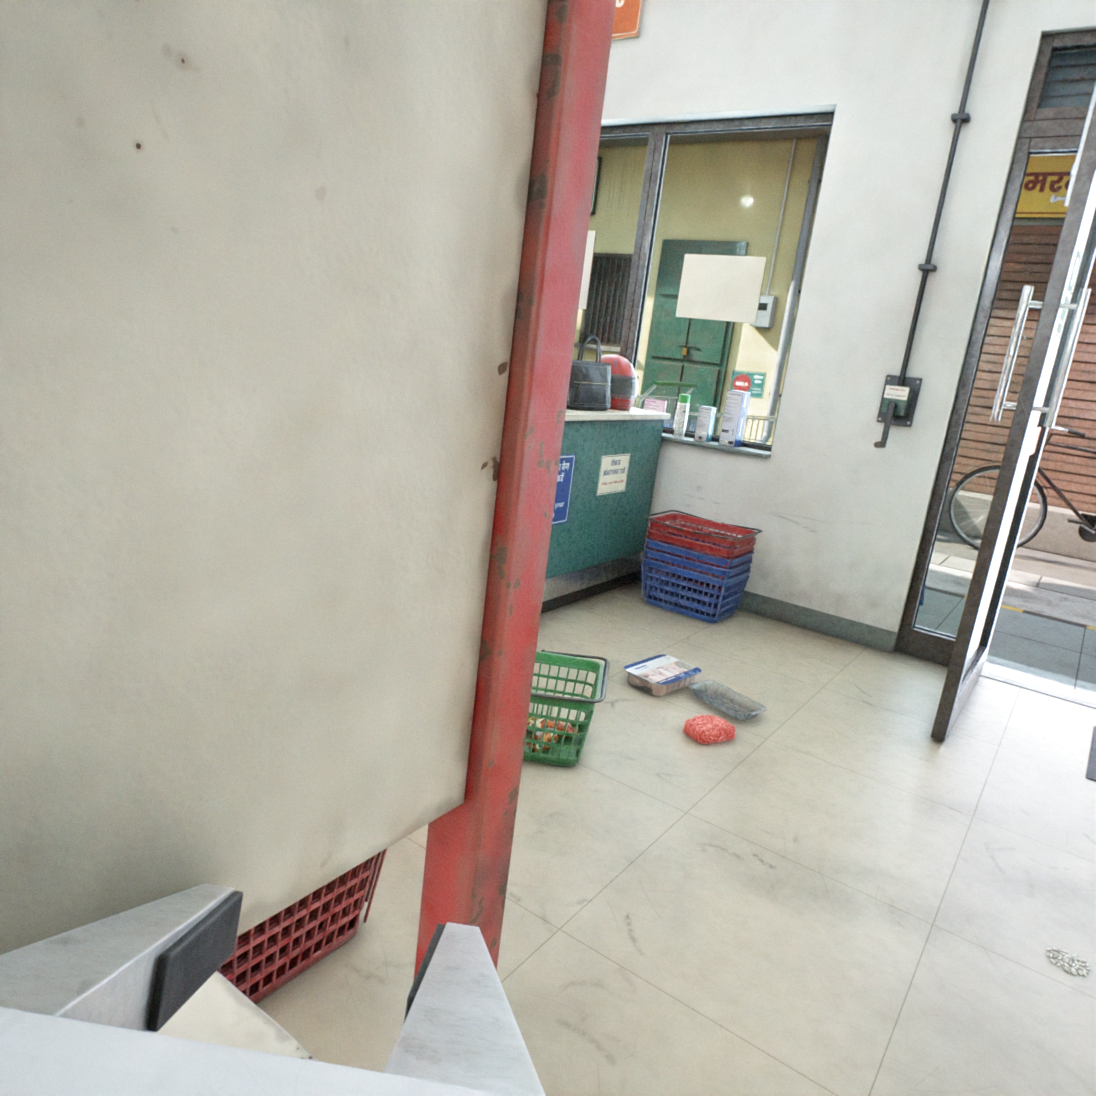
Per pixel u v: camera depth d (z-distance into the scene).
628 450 3.796
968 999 1.583
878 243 3.377
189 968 0.147
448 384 0.200
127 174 0.128
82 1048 0.073
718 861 1.930
